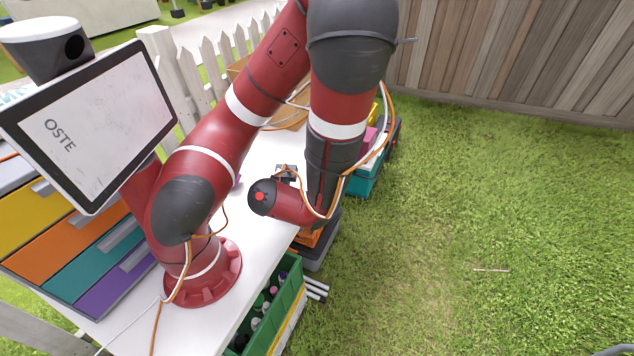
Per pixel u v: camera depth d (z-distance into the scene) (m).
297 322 1.291
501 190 1.832
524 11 1.999
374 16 0.262
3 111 0.270
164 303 0.674
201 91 1.195
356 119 0.353
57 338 0.930
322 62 0.300
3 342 1.287
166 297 0.685
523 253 1.496
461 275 1.407
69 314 0.666
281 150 1.115
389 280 1.420
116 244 0.601
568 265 1.410
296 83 0.506
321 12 0.275
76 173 0.345
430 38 2.386
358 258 1.517
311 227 0.584
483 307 1.277
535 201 1.747
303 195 0.533
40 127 0.303
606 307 1.275
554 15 1.943
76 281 0.564
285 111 1.159
